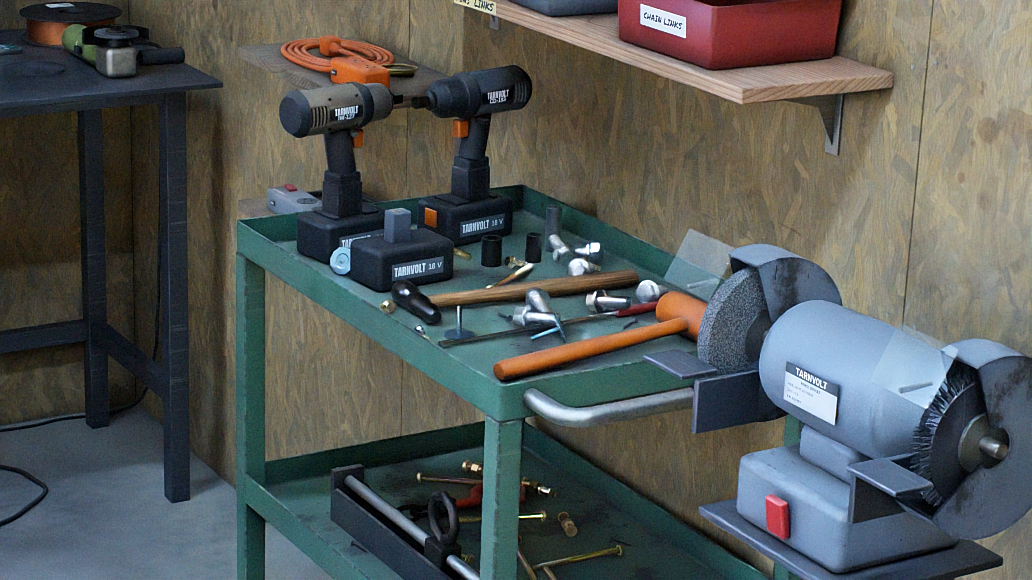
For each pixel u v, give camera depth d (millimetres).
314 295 2797
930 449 2000
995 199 2408
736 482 2903
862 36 2565
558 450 3223
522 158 3270
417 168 3560
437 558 2782
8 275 4597
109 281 4721
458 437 3281
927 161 2496
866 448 2100
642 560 2941
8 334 4532
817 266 2286
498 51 3289
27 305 4639
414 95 3295
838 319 2166
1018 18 2341
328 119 2878
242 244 2975
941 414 1998
